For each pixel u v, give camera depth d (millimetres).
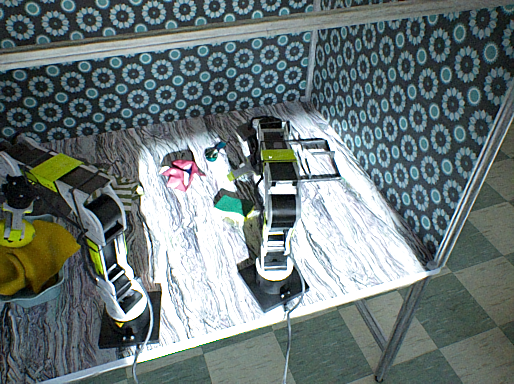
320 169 1560
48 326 1102
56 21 1406
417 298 1363
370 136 1478
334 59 1610
